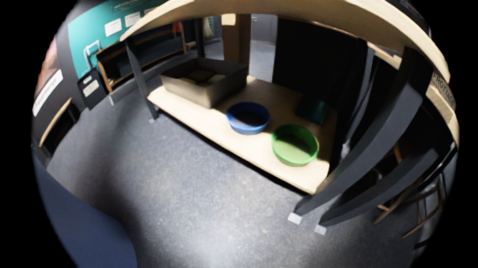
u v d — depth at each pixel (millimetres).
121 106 1170
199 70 961
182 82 661
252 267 380
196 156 762
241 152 521
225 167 720
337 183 284
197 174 685
